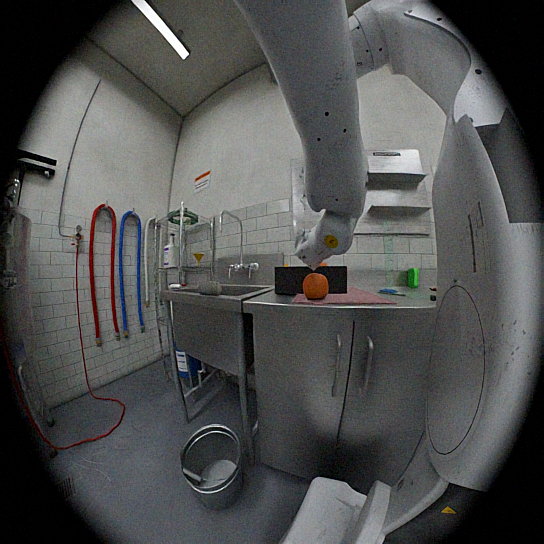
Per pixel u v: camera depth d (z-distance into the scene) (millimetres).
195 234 1419
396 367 322
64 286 569
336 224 220
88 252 772
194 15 453
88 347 732
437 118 513
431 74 59
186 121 1547
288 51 59
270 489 458
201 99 1380
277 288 599
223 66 1023
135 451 463
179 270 948
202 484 436
